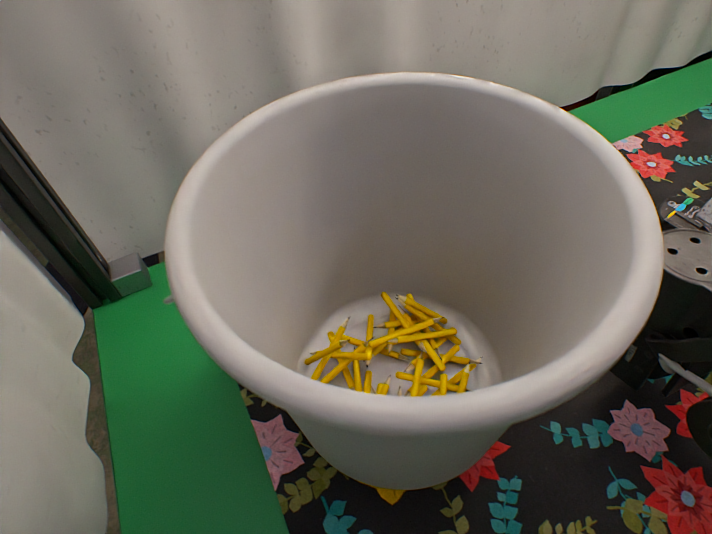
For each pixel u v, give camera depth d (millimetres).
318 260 480
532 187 370
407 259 518
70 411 470
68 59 441
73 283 552
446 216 459
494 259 448
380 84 378
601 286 278
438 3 579
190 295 243
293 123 372
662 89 839
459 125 388
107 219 581
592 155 307
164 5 442
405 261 521
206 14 469
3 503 312
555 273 364
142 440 479
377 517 416
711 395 336
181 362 536
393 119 398
